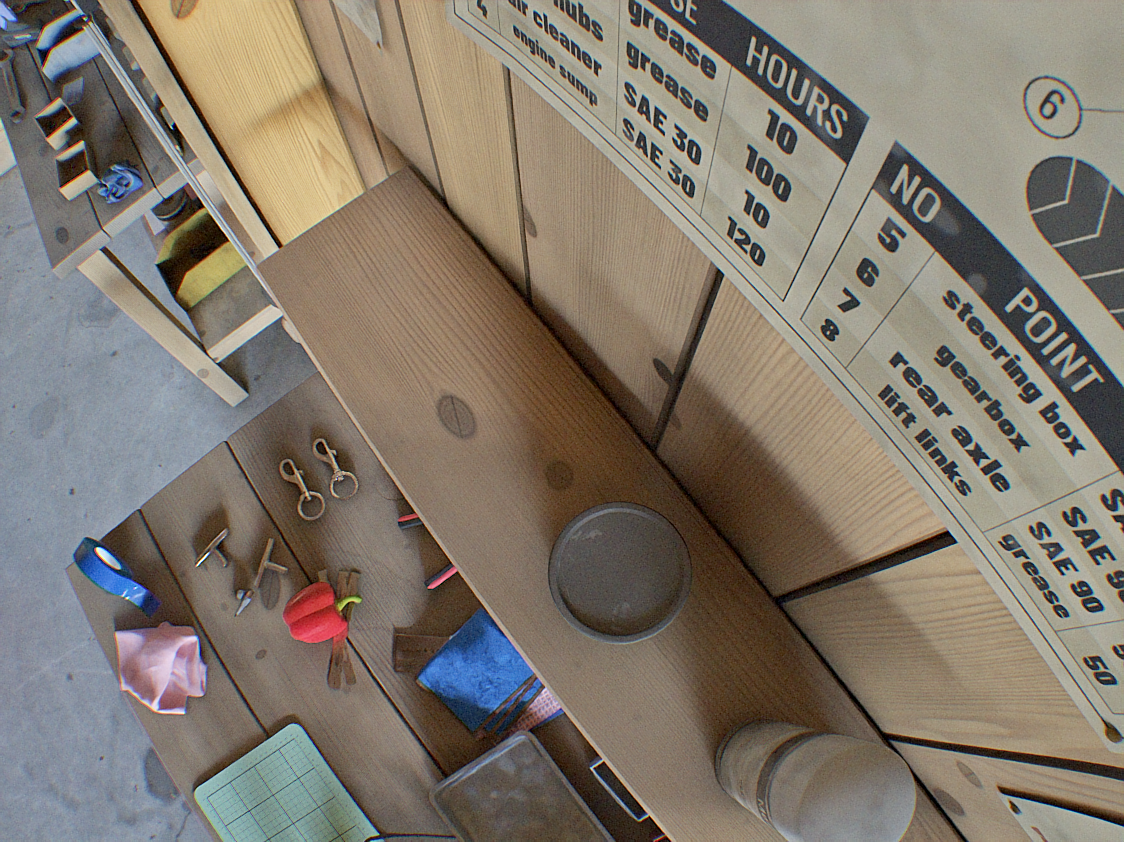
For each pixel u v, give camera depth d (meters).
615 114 0.291
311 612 0.943
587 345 0.546
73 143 1.247
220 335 1.759
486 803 0.924
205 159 0.676
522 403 0.574
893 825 0.296
